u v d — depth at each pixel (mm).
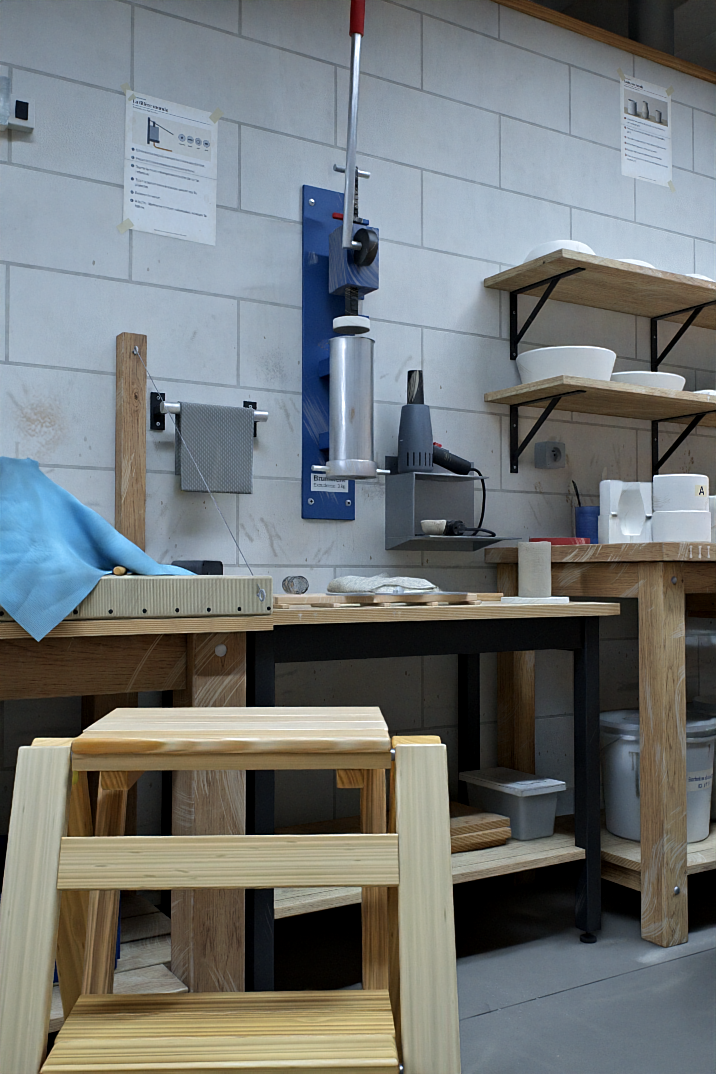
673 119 3047
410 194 2538
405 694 2487
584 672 2170
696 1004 1851
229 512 2257
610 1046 1687
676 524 2205
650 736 2172
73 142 2099
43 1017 989
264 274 2320
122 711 1278
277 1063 960
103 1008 1078
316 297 2377
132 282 2156
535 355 2501
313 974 1988
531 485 2716
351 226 2234
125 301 2147
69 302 2085
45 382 2055
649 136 2990
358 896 1863
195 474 2141
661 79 3025
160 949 1687
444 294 2584
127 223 2152
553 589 2474
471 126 2645
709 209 3119
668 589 2161
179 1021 1047
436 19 2596
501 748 2595
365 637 1891
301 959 2066
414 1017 1001
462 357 2608
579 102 2848
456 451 2589
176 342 2204
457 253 2609
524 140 2738
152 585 1484
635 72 2968
